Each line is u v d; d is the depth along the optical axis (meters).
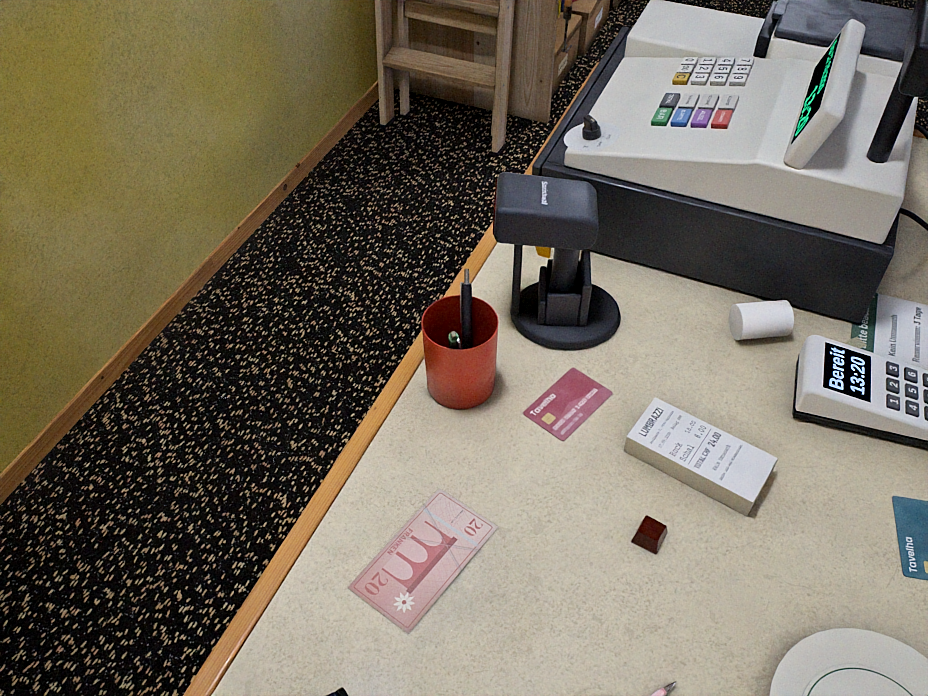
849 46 0.891
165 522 1.830
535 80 2.745
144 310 2.138
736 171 0.896
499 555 0.770
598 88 1.100
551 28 2.596
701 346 0.939
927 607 0.730
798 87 0.974
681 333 0.953
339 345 2.173
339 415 2.021
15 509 1.855
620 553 0.770
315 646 0.715
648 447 0.818
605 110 1.018
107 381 2.076
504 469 0.833
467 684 0.692
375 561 0.766
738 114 0.953
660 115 0.972
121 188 1.933
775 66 1.015
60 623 1.677
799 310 0.975
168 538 1.803
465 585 0.751
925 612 0.727
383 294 2.297
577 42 3.056
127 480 1.904
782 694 0.670
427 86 2.938
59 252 1.816
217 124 2.187
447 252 2.409
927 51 0.721
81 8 1.676
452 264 2.375
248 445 1.965
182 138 2.077
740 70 1.012
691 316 0.971
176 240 2.174
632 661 0.703
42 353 1.858
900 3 3.401
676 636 0.717
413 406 0.888
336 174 2.665
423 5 2.579
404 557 0.768
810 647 0.694
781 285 0.962
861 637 0.698
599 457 0.841
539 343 0.940
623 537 0.781
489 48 2.734
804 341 0.943
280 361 2.139
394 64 2.646
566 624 0.725
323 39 2.532
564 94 2.963
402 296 2.291
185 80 2.024
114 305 2.029
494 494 0.814
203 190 2.215
